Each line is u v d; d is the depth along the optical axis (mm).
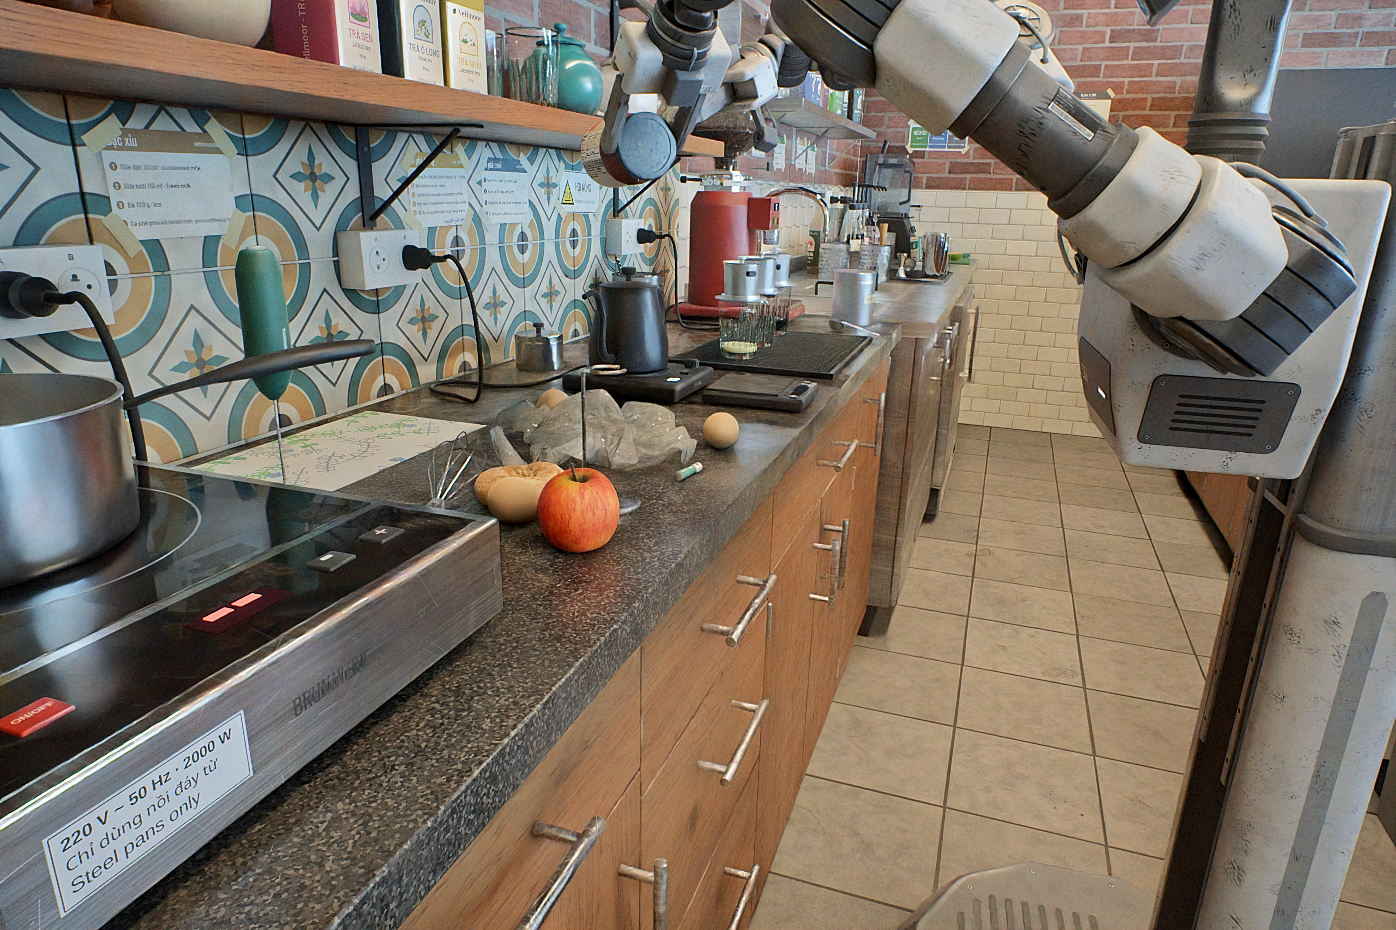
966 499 3648
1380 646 787
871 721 2086
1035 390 4700
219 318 977
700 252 2073
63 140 795
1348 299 694
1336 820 843
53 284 725
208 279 957
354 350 625
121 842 344
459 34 1080
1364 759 820
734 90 1070
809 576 1489
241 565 502
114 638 417
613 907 762
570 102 1359
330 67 797
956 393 3528
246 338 712
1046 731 2064
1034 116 584
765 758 1322
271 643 418
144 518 565
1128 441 794
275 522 564
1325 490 789
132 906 370
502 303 1523
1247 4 745
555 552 743
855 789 1844
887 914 1526
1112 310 805
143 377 899
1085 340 924
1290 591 820
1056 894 1243
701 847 1024
